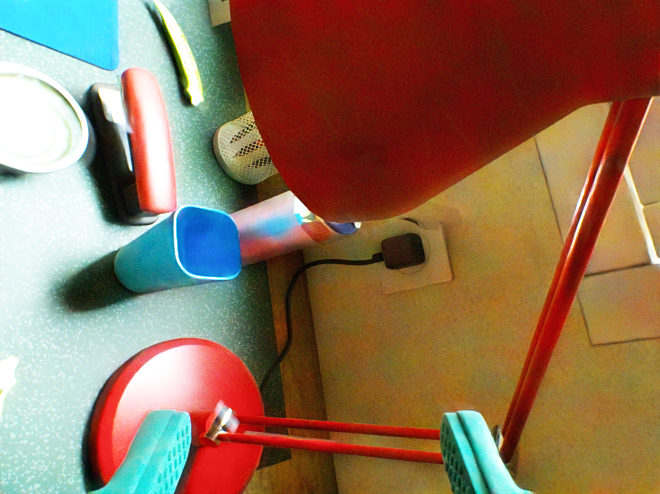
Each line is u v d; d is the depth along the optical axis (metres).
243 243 0.457
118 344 0.439
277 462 0.537
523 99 0.145
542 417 0.477
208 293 0.527
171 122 0.552
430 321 0.554
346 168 0.147
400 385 0.567
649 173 0.453
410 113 0.139
